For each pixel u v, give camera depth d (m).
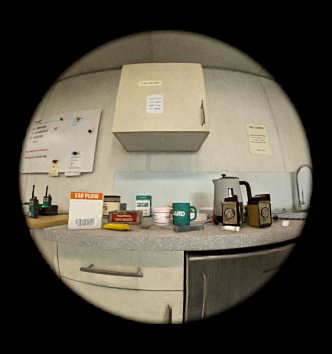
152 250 0.358
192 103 0.793
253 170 1.019
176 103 0.794
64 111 1.148
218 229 0.447
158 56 1.130
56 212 0.805
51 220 0.582
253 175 1.005
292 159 1.037
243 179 0.999
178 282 0.374
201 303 0.325
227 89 1.178
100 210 0.464
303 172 1.013
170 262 0.387
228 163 1.031
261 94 1.175
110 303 0.358
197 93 0.809
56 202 0.978
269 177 1.001
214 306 0.321
